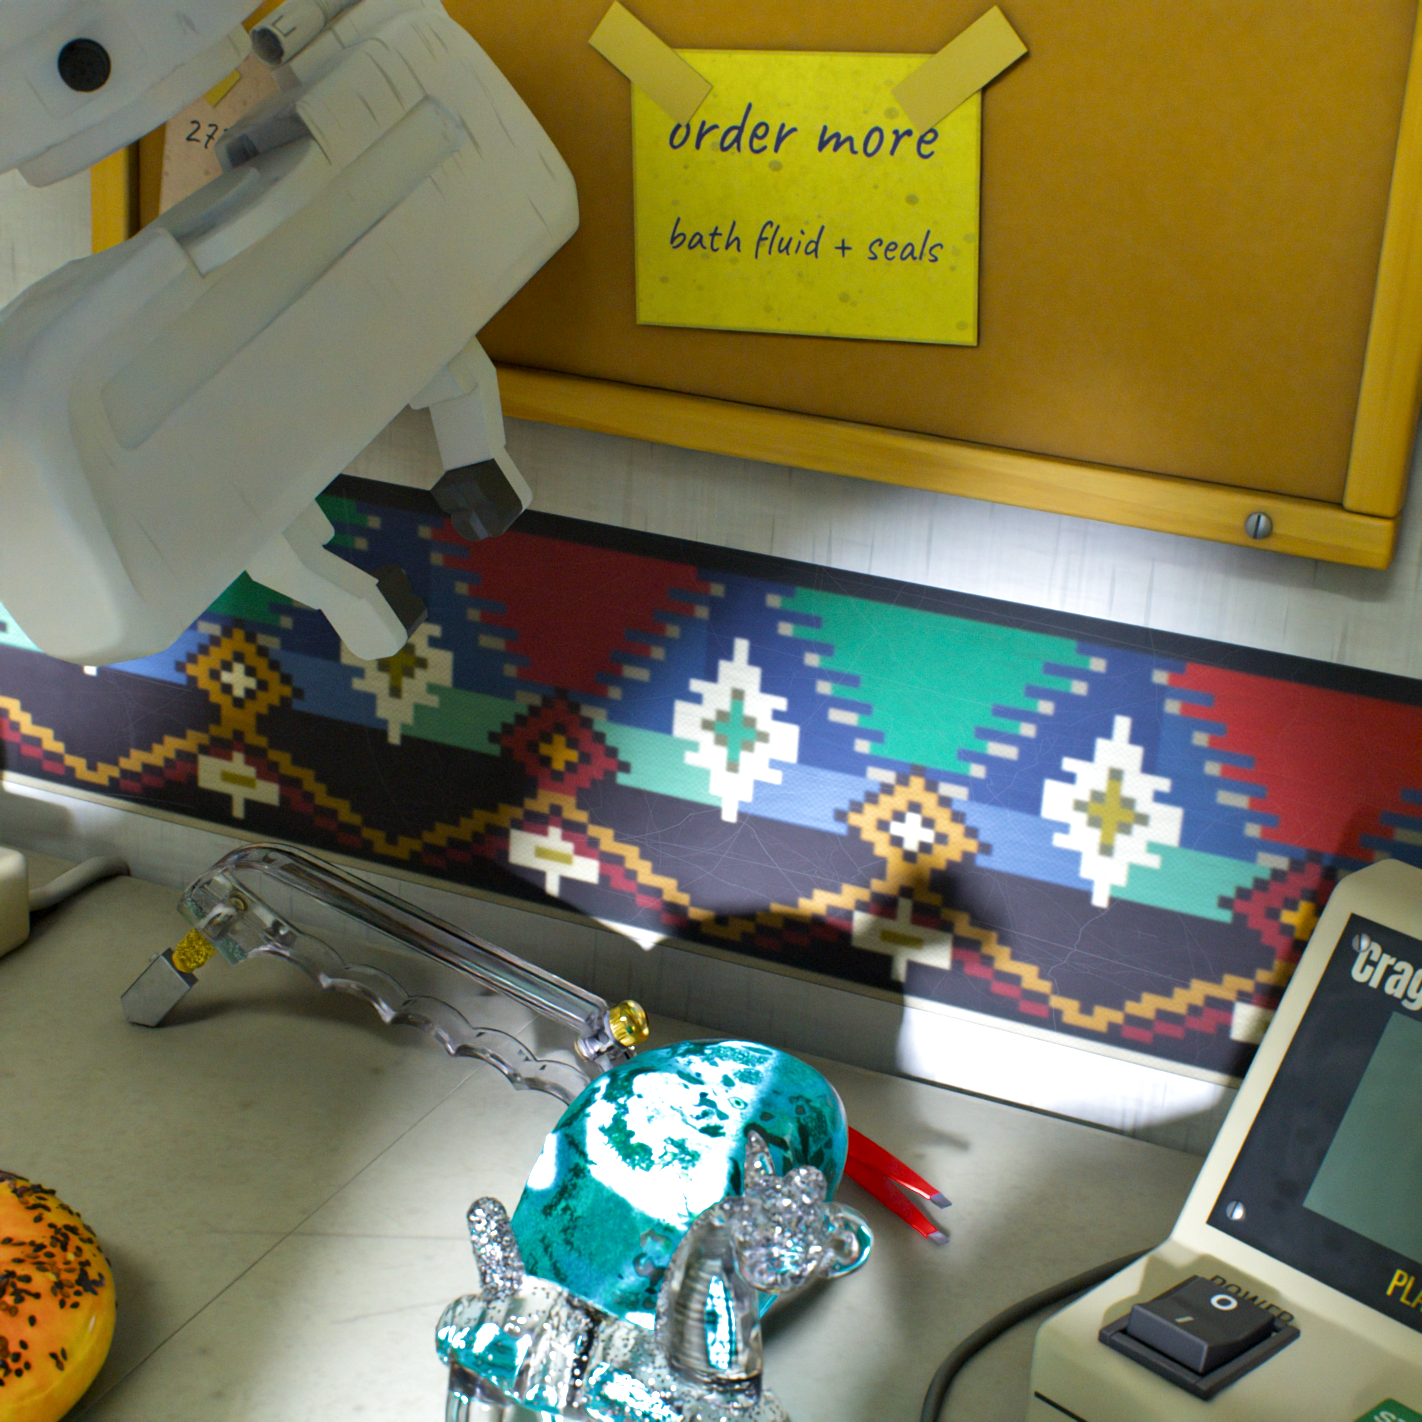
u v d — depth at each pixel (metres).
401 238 0.671
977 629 0.755
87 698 0.891
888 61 0.703
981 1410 0.646
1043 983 0.779
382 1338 0.658
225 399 0.625
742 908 0.813
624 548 0.793
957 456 0.724
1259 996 0.753
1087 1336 0.609
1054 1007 0.780
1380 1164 0.619
